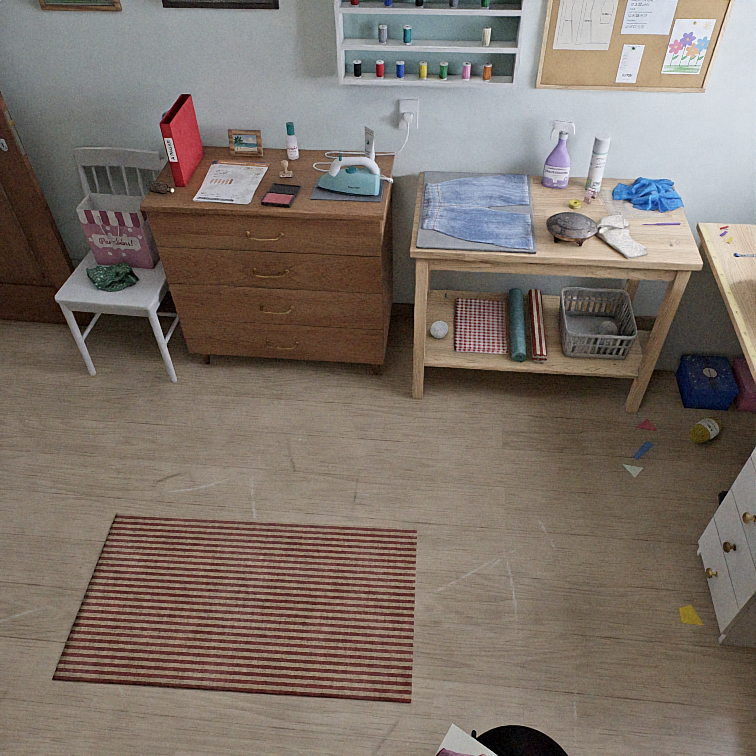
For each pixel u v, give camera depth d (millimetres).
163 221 2553
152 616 2326
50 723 2100
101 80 2671
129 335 3324
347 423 2910
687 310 2833
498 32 2385
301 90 2616
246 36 2493
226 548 2501
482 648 2234
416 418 2922
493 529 2540
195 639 2268
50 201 3108
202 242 2604
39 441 2875
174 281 2760
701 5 2257
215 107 2702
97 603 2362
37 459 2809
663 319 2537
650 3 2267
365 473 2728
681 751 2012
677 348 2986
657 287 3101
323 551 2485
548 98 2541
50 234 2973
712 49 2350
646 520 2554
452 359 2856
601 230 2438
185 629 2292
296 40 2485
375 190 2476
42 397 3050
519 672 2179
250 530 2551
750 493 2036
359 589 2380
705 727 2056
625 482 2674
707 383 2861
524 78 2498
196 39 2519
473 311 3056
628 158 2676
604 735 2046
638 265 2354
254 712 2111
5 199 2875
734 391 2827
